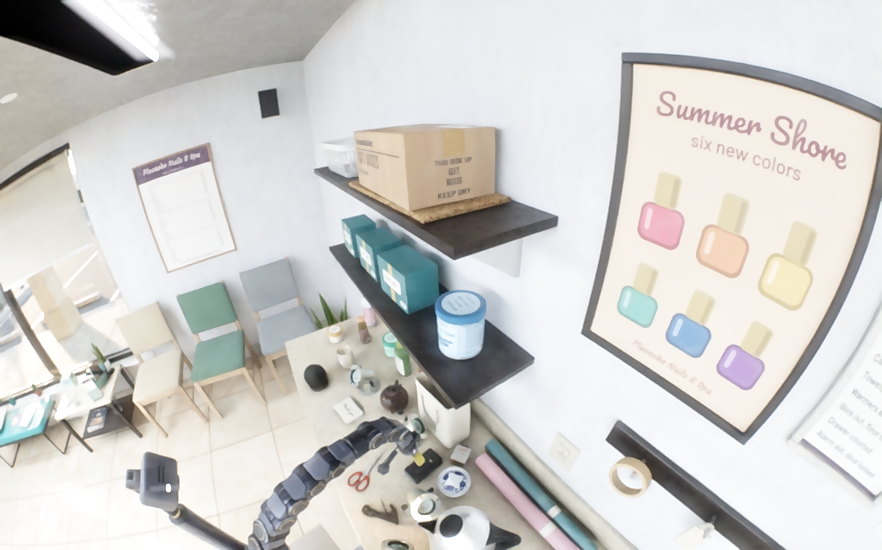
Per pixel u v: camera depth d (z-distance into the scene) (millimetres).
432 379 695
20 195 952
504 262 645
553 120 478
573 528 654
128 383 1860
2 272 953
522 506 740
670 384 406
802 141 163
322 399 1183
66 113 805
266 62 1653
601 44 343
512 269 669
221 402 2152
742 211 260
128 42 509
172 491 331
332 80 1404
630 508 532
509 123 567
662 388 417
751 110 206
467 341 709
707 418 343
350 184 809
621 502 557
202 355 1972
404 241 1208
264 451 1803
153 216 1726
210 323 2101
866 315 122
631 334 466
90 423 1509
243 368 1950
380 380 1272
